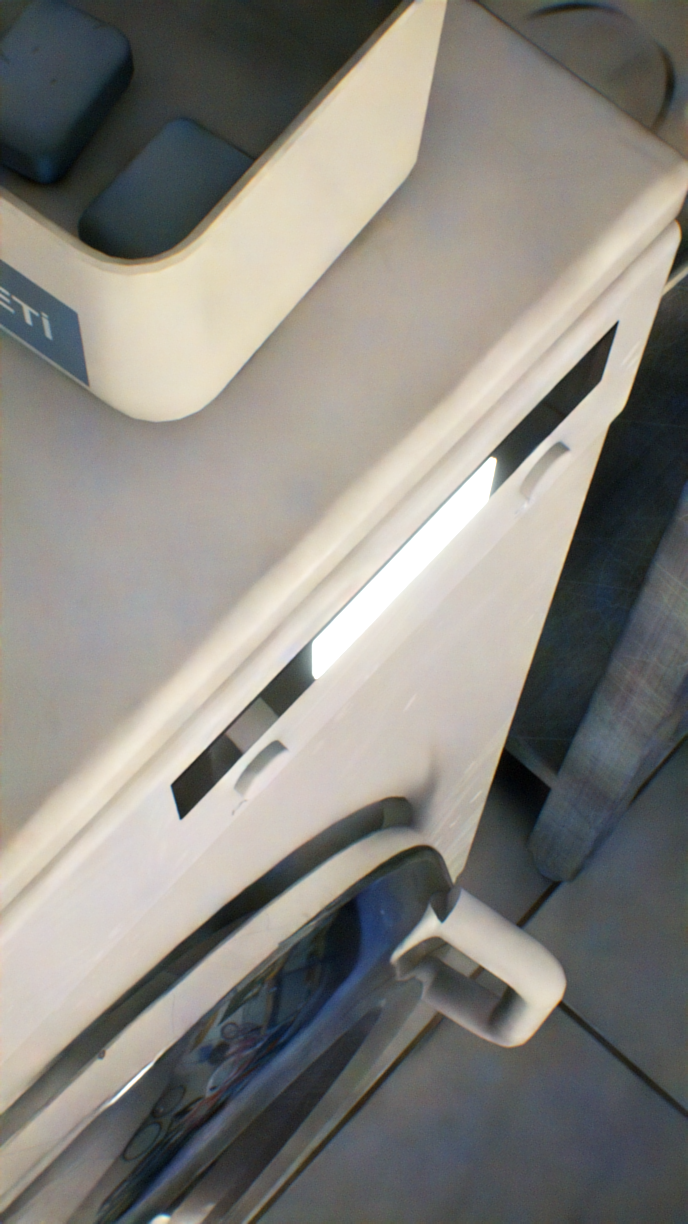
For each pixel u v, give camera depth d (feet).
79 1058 2.971
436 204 1.420
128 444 1.357
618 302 1.499
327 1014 2.027
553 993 2.380
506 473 1.576
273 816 1.866
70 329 1.246
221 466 1.352
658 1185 3.888
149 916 1.729
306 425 1.362
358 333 1.386
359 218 1.369
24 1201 1.776
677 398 3.724
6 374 1.373
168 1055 1.874
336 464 1.353
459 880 4.087
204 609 1.318
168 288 1.152
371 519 1.375
